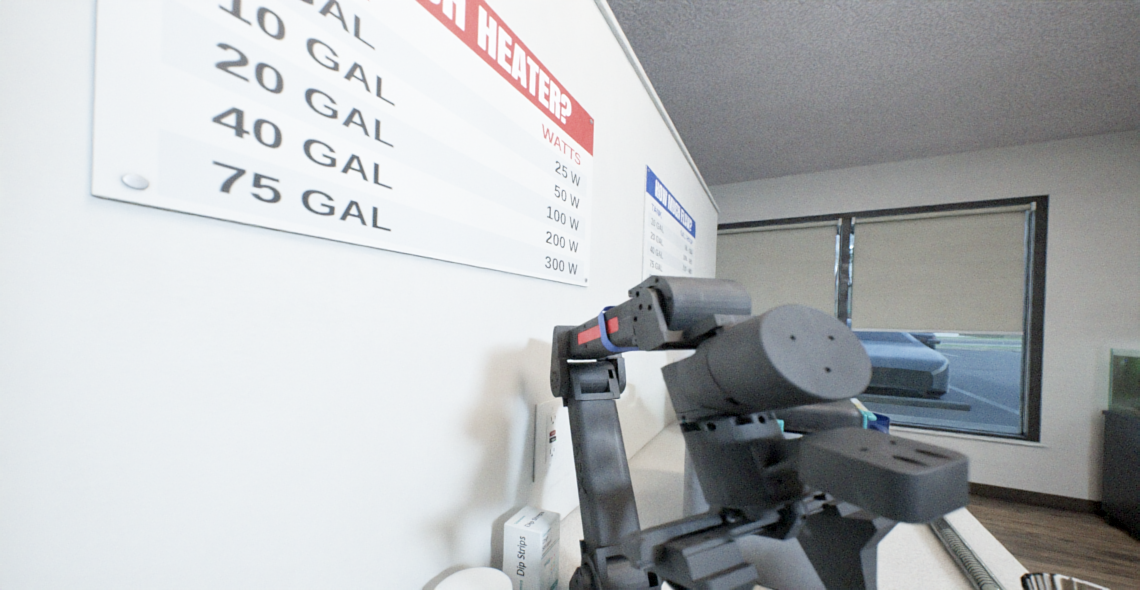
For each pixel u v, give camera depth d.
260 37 0.253
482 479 0.466
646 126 0.968
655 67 1.615
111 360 0.205
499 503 0.497
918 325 2.472
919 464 0.144
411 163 0.358
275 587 0.275
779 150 2.371
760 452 0.202
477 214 0.437
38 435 0.185
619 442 0.435
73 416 0.194
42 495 0.187
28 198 0.181
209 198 0.233
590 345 0.405
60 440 0.191
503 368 0.495
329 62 0.292
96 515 0.202
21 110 0.178
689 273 1.441
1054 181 2.180
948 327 2.407
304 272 0.286
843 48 1.483
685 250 1.371
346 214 0.307
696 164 2.605
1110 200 2.085
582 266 0.670
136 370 0.213
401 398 0.363
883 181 2.529
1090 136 2.121
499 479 0.495
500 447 0.495
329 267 0.302
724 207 2.968
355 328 0.321
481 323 0.457
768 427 0.214
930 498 0.136
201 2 0.228
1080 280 2.131
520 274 0.519
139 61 0.207
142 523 0.216
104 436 0.203
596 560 0.363
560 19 0.592
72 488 0.195
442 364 0.406
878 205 2.539
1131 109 1.859
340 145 0.301
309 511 0.294
